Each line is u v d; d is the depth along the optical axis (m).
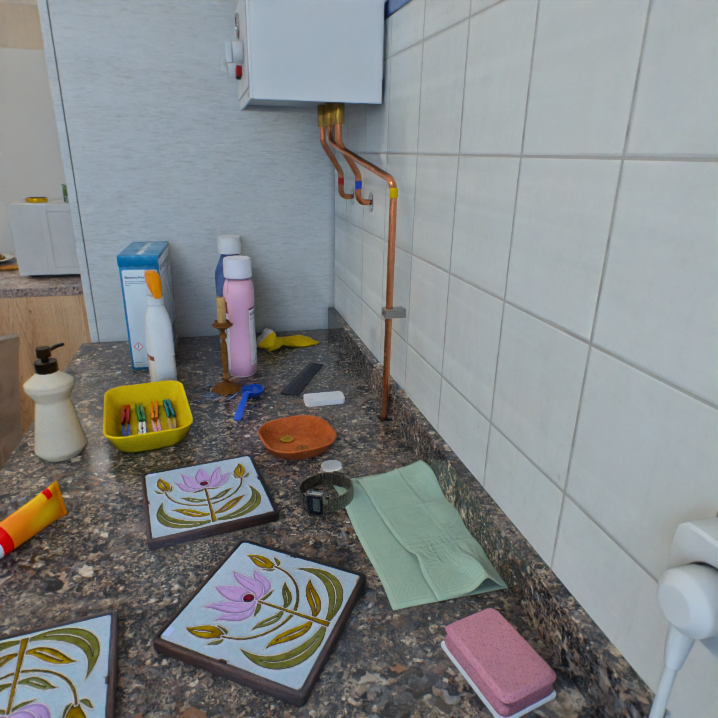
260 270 1.408
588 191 0.461
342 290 1.378
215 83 1.240
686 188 0.367
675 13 0.365
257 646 0.521
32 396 0.802
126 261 1.116
